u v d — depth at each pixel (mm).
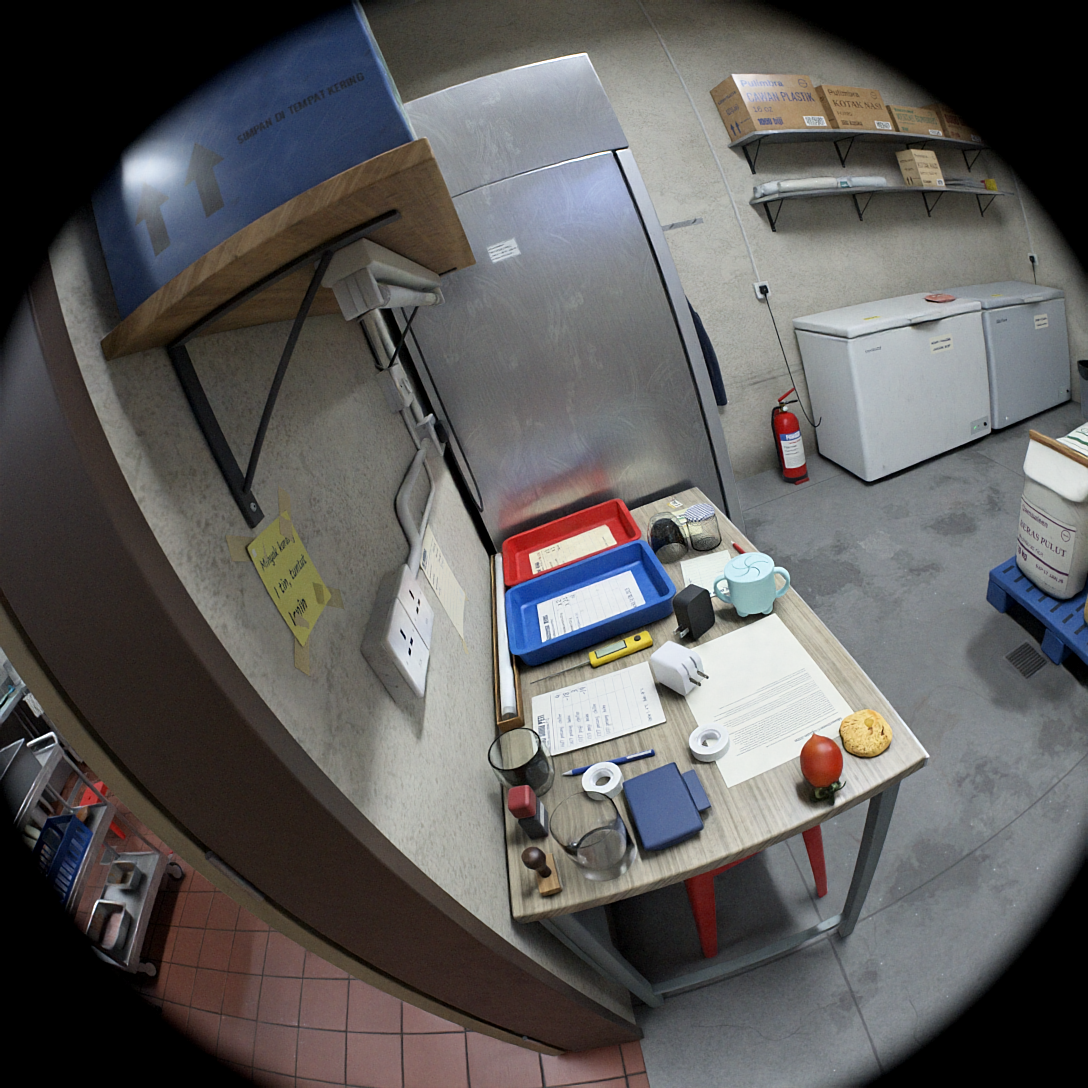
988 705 1248
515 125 970
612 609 1074
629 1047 872
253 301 379
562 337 1247
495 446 1356
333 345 771
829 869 1106
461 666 894
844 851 1129
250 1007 1094
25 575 234
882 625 1737
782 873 1158
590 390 1317
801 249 2438
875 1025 680
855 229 2376
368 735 495
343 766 426
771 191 2106
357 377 854
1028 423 2406
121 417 266
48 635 258
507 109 945
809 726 687
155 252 234
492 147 994
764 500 2778
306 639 447
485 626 1175
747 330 2650
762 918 1070
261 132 213
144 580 254
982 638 1459
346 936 465
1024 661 1286
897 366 2188
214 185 223
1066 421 2240
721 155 2159
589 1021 720
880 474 2455
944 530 2000
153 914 1493
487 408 1308
